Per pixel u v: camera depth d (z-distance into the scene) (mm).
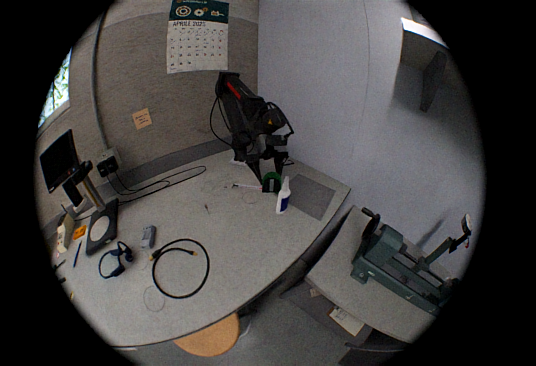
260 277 222
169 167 551
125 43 141
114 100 250
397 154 288
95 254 141
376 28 124
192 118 541
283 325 525
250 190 454
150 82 329
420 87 130
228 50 459
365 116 340
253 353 327
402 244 173
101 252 160
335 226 613
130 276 156
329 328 365
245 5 312
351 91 338
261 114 370
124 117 318
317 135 531
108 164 285
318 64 375
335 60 318
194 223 328
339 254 317
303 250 272
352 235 366
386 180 348
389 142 301
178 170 559
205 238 293
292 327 504
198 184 475
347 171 477
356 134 394
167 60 321
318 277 268
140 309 101
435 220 172
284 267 240
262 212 373
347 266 279
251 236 307
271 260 255
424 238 211
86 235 166
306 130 564
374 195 403
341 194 433
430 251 169
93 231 181
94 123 215
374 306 147
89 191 207
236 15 342
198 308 151
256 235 310
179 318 122
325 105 444
